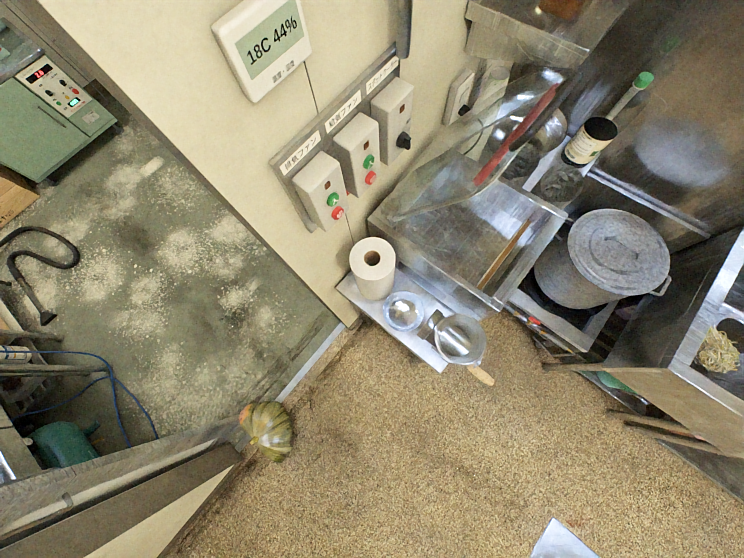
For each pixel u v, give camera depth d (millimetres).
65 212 2162
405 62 528
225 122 328
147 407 1680
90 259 2019
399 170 817
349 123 481
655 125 915
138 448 930
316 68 381
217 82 295
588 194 1221
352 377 1650
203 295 1874
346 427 1572
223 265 1930
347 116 473
